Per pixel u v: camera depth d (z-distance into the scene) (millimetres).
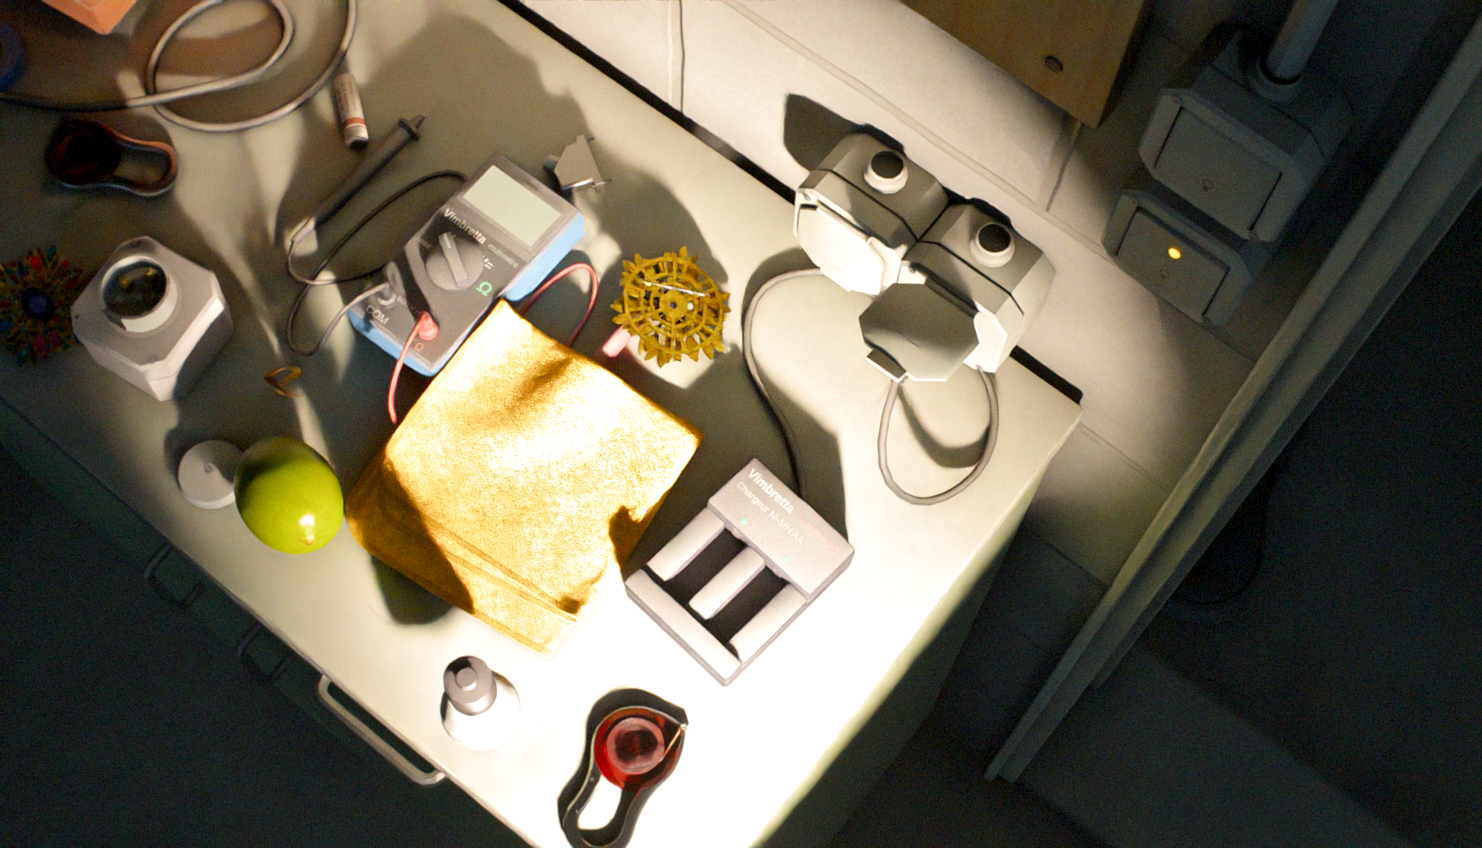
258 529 1059
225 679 1936
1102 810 1910
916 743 1931
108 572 1974
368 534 1099
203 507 1106
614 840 1044
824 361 1153
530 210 1148
